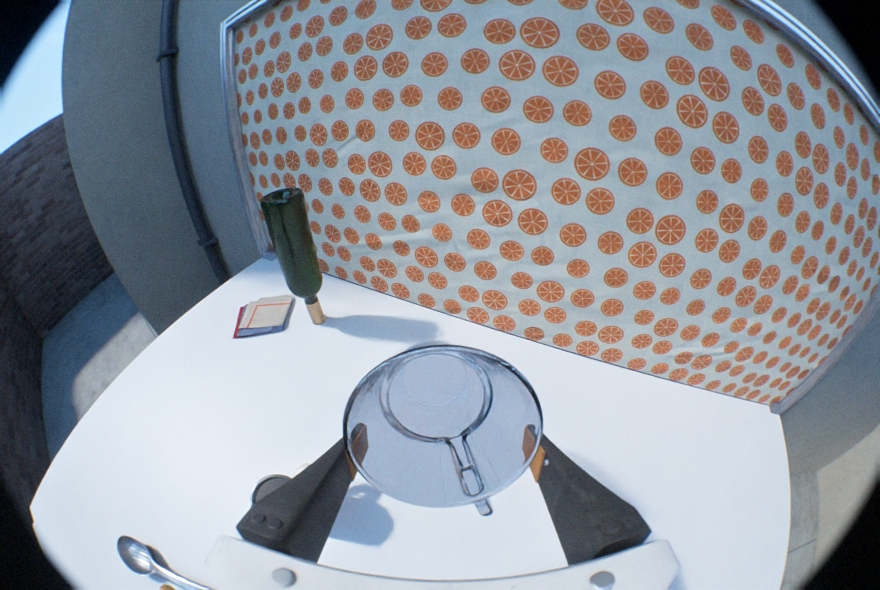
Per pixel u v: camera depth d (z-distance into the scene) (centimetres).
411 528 27.3
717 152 21.1
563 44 22.6
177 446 29.3
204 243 113.2
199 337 50.4
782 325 25.4
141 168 73.2
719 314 33.1
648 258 35.4
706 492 24.0
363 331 56.8
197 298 130.6
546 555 23.0
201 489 24.9
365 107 39.0
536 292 48.6
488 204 42.3
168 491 21.9
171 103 64.0
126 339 121.5
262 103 44.9
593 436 38.4
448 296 58.4
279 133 48.8
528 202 39.3
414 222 50.3
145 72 47.1
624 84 22.7
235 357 47.8
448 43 27.9
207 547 17.1
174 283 112.9
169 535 15.3
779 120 11.6
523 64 26.7
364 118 40.4
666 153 25.5
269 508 5.4
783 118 10.9
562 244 41.0
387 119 39.2
